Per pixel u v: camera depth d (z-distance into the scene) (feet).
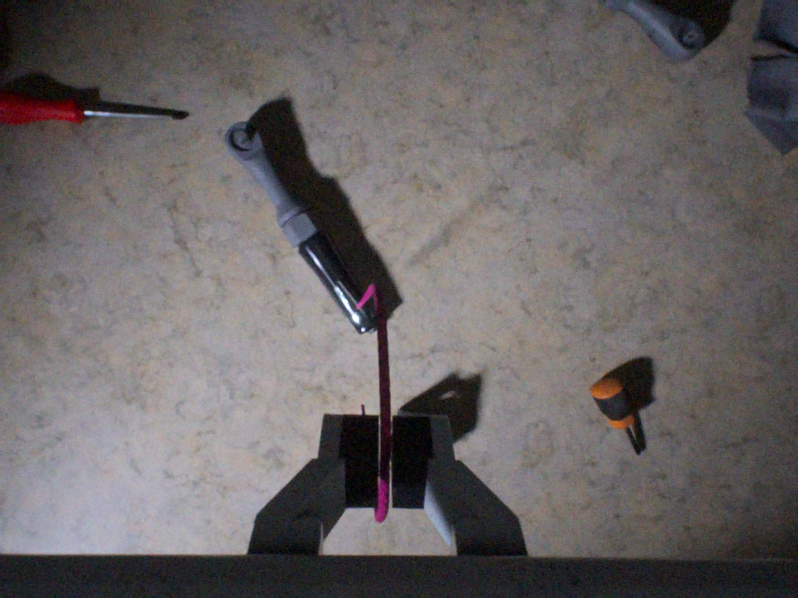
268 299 1.893
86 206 1.865
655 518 1.951
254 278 1.892
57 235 1.855
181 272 1.877
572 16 2.007
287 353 1.889
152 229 1.877
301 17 1.941
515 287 1.952
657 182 2.002
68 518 1.821
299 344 1.893
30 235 1.849
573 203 1.978
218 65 1.914
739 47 2.044
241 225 1.897
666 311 1.985
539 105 1.985
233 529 1.854
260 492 1.864
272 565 0.309
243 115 1.913
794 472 1.991
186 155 1.894
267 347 1.886
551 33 1.999
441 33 1.972
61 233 1.856
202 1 1.920
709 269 2.002
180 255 1.879
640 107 2.010
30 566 0.305
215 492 1.855
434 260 1.936
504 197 1.962
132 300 1.863
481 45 1.980
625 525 1.943
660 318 1.982
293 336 1.893
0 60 1.866
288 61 1.931
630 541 1.941
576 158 1.986
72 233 1.859
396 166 1.941
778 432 1.993
